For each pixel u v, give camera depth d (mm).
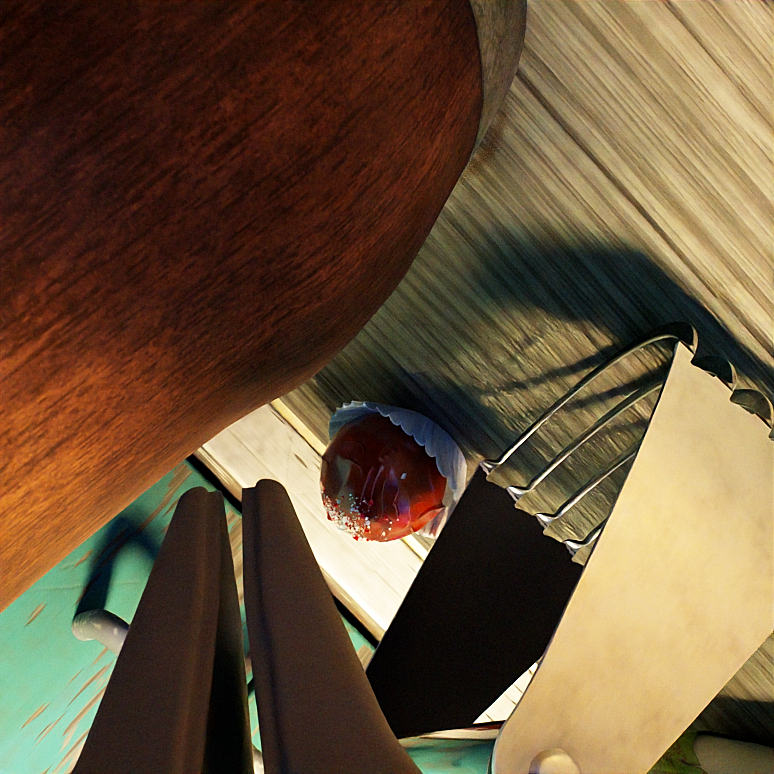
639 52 226
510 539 315
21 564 180
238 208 174
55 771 401
